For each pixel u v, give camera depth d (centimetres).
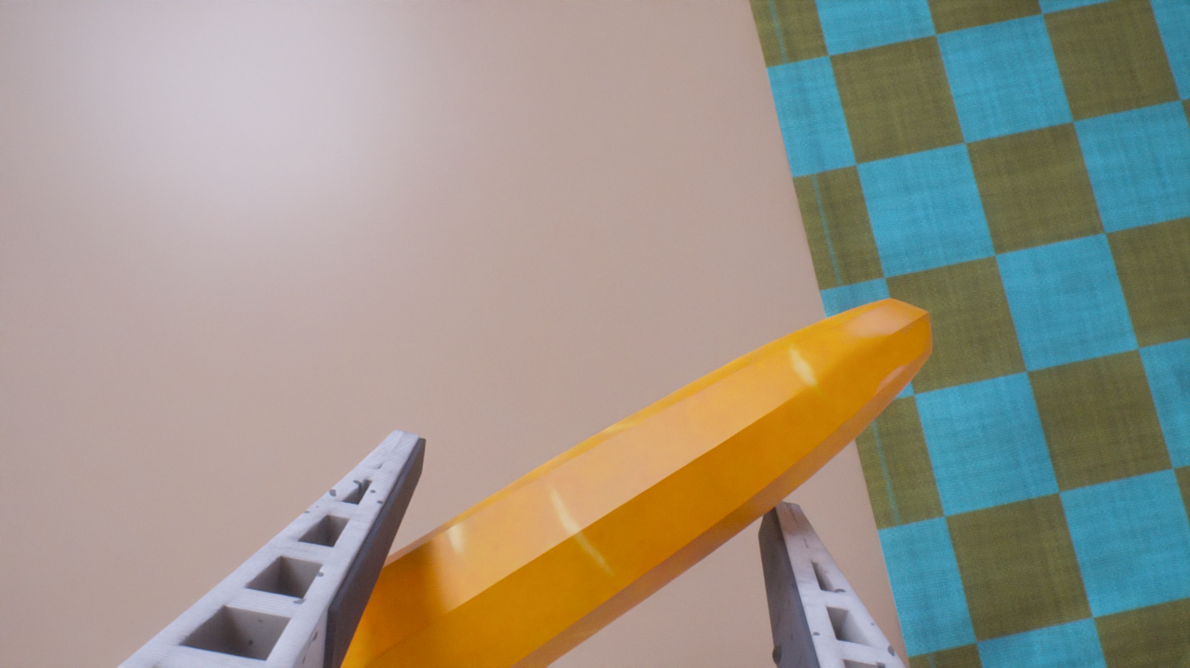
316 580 9.8
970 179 23.3
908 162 23.4
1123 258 23.0
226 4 24.2
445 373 22.8
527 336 22.9
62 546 22.2
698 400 11.9
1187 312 22.9
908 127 23.5
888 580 22.1
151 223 23.3
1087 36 23.9
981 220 23.2
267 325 23.0
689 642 21.9
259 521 22.3
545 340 22.9
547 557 11.5
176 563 22.2
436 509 22.3
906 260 23.1
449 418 22.6
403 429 22.6
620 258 23.2
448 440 22.6
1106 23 23.9
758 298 23.0
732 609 22.0
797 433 11.6
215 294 23.1
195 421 22.6
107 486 22.4
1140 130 23.5
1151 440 22.4
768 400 11.6
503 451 22.5
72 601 22.0
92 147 23.6
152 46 24.0
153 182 23.5
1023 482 22.3
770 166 23.5
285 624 9.2
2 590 22.1
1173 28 23.9
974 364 22.7
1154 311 22.9
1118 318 22.8
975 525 22.1
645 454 11.8
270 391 22.7
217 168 23.5
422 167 23.5
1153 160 23.4
